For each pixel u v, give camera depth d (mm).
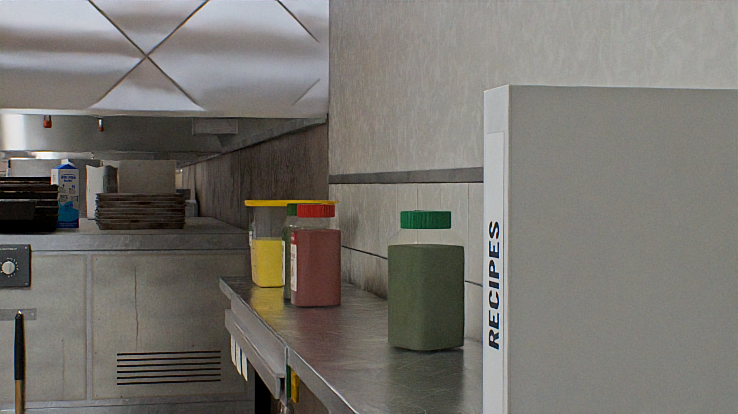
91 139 5606
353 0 2586
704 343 741
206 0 2836
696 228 739
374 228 2374
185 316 3830
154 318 3808
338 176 2765
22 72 2742
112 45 2789
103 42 2784
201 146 5722
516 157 711
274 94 2877
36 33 2747
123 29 2795
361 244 2506
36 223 3965
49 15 2754
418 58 2010
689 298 738
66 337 3748
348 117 2648
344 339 1634
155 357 3811
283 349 1600
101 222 4132
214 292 3850
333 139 2842
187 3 2827
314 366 1390
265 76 2871
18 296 3713
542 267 716
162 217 4184
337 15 2784
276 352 1676
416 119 2025
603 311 726
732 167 743
